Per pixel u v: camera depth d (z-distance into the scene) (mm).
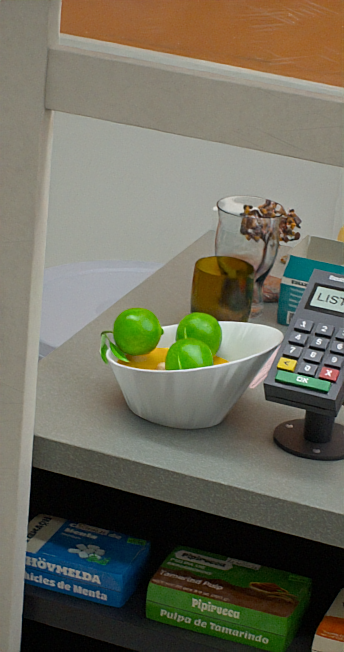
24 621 2439
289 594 2205
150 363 2258
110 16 4346
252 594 2198
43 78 1965
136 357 2271
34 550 2258
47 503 2427
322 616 2261
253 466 2131
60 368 2334
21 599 2213
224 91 1899
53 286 3771
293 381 2086
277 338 2216
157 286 2618
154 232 4010
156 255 4024
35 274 2051
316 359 2102
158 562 2348
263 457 2154
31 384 2105
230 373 2140
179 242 3993
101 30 4365
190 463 2124
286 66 4227
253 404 2285
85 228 4074
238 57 4262
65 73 1958
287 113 1882
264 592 2205
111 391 2284
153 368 2245
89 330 2453
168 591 2199
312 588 2248
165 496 2119
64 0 4376
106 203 4035
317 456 2156
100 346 2408
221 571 2242
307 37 4188
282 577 2241
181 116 1925
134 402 2207
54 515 2436
